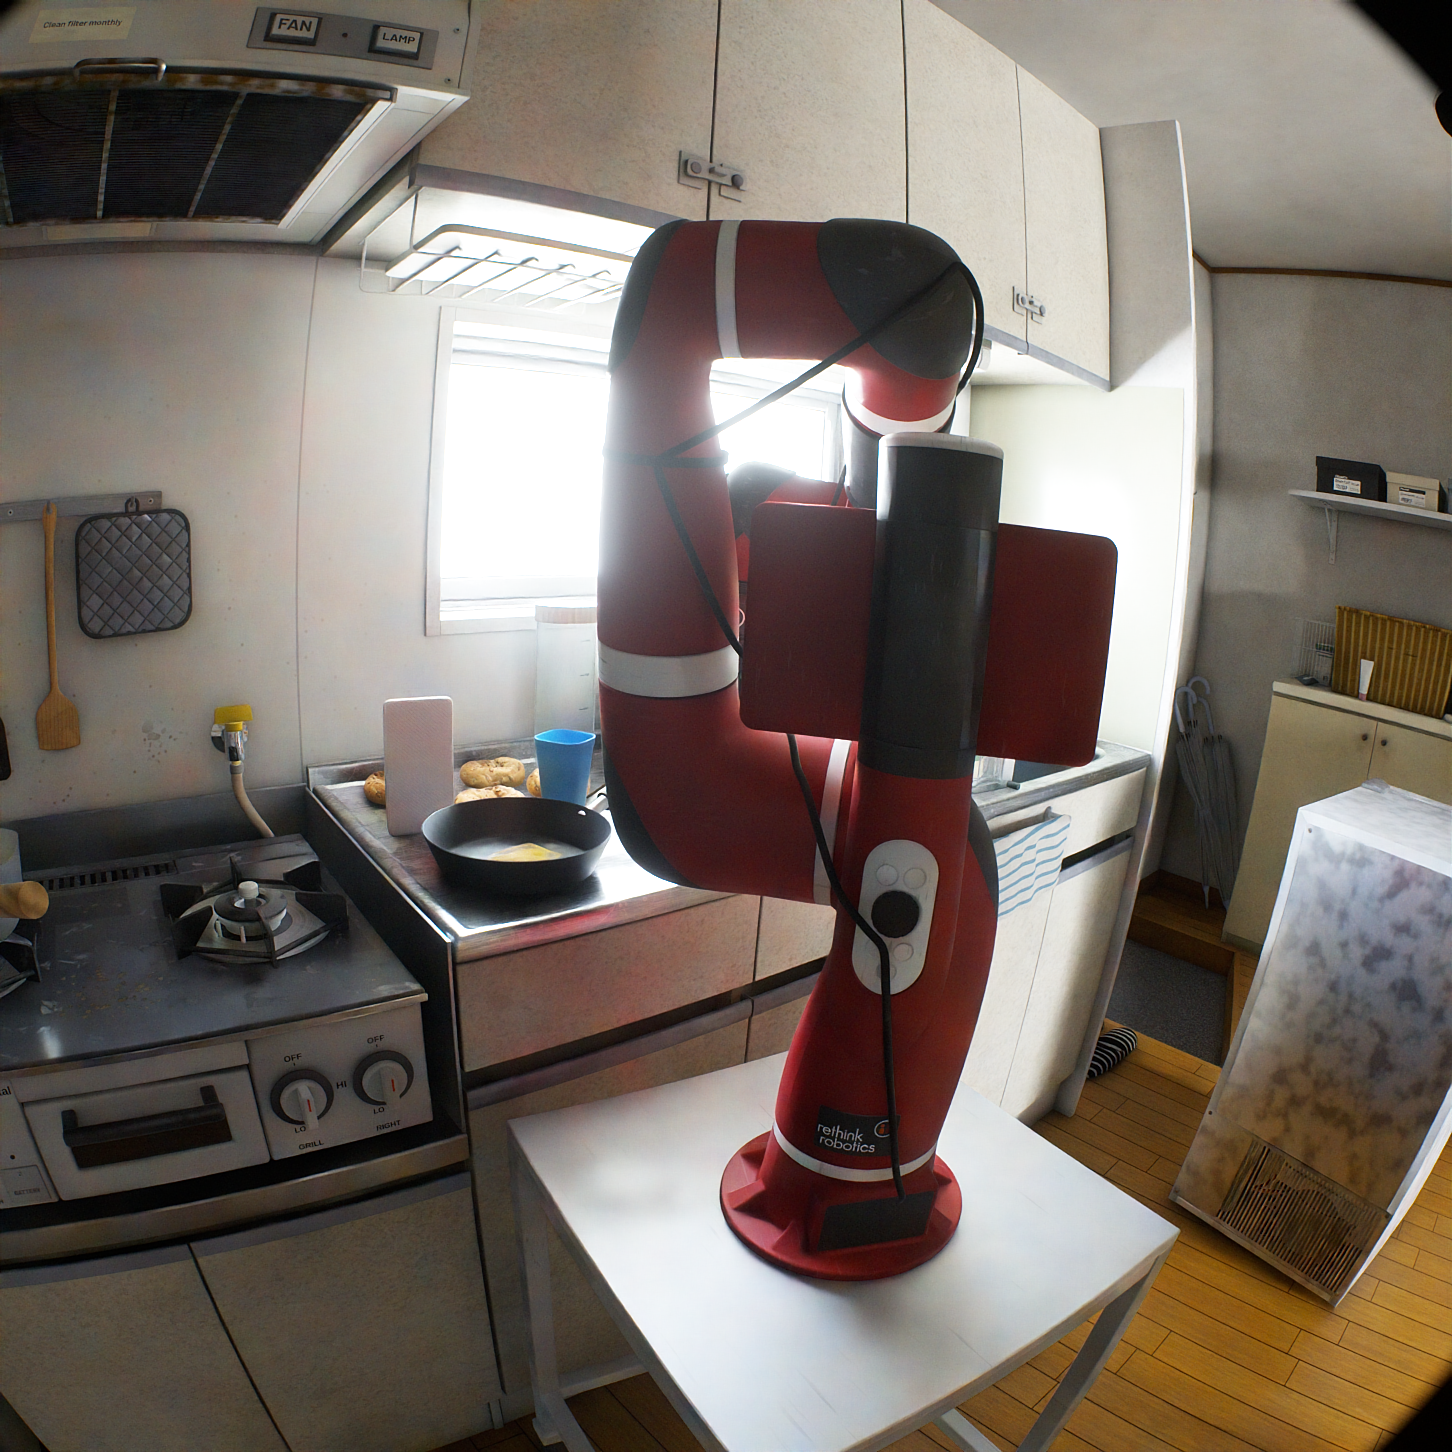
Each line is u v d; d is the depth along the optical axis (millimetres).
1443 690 1939
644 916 876
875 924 576
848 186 1027
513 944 790
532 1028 830
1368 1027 1078
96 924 778
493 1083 818
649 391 559
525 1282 816
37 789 908
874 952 583
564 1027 853
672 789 667
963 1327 534
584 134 797
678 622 625
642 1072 933
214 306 908
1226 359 2596
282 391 997
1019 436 1716
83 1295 569
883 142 1045
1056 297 1361
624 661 645
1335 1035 1137
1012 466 1743
